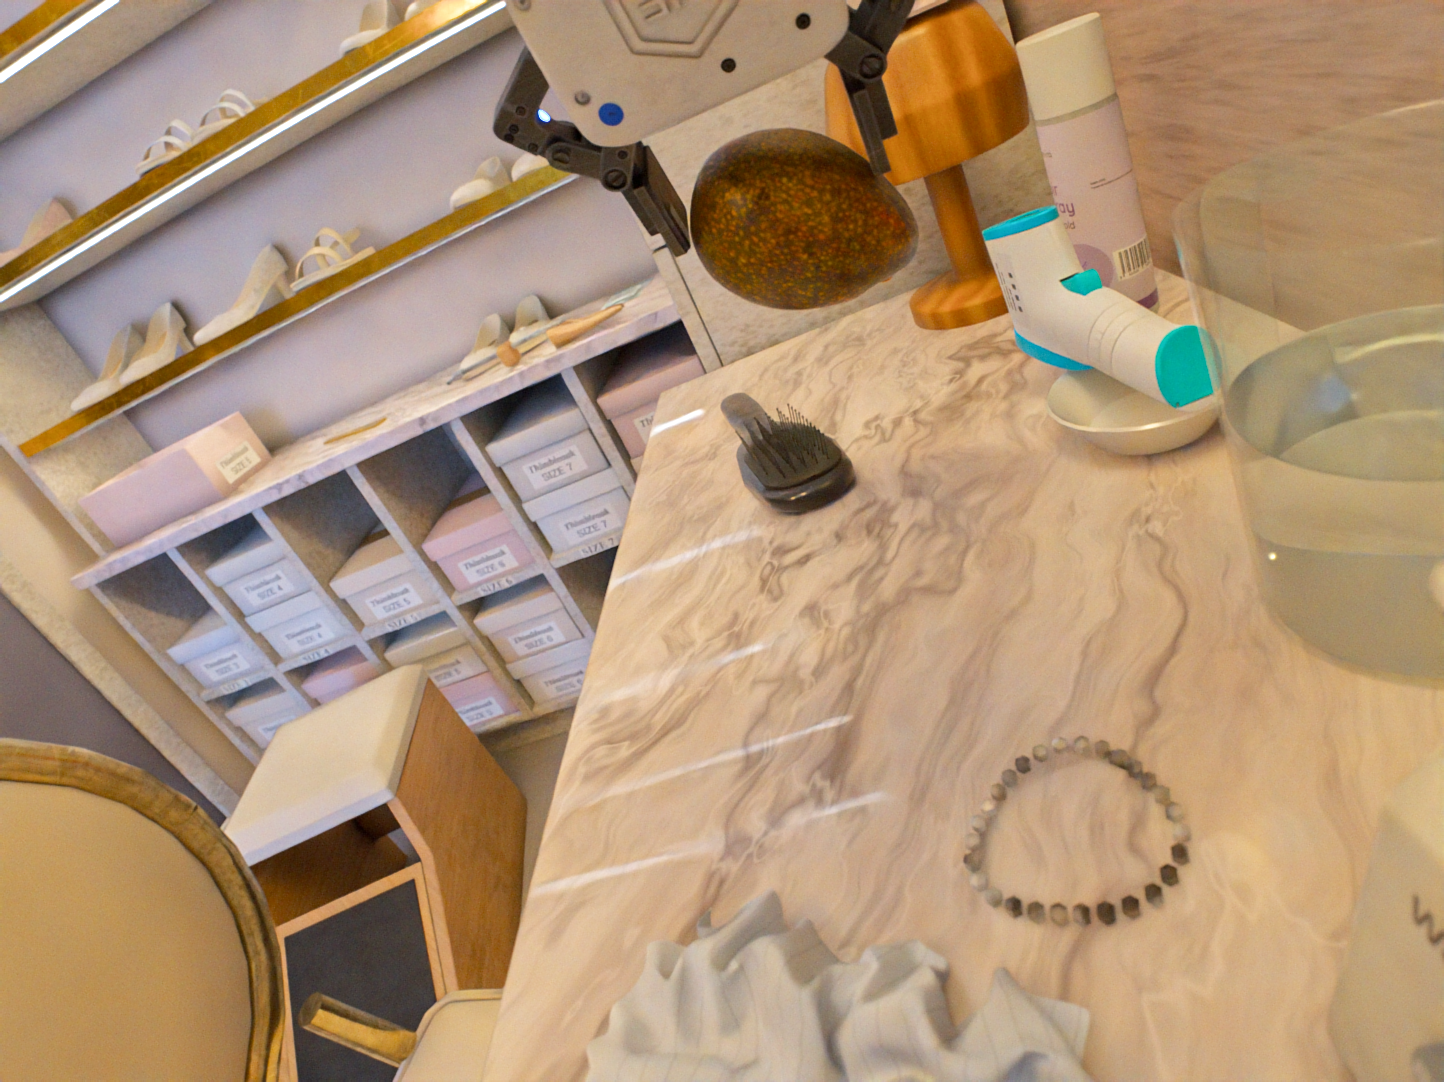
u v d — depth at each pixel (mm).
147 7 1215
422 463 1583
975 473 435
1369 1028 143
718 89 258
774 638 382
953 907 230
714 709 355
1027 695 288
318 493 1578
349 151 1443
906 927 231
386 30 1220
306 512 1525
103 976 448
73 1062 419
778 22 241
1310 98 370
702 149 730
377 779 1118
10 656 1330
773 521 484
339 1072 1015
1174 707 257
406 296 1574
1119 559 329
